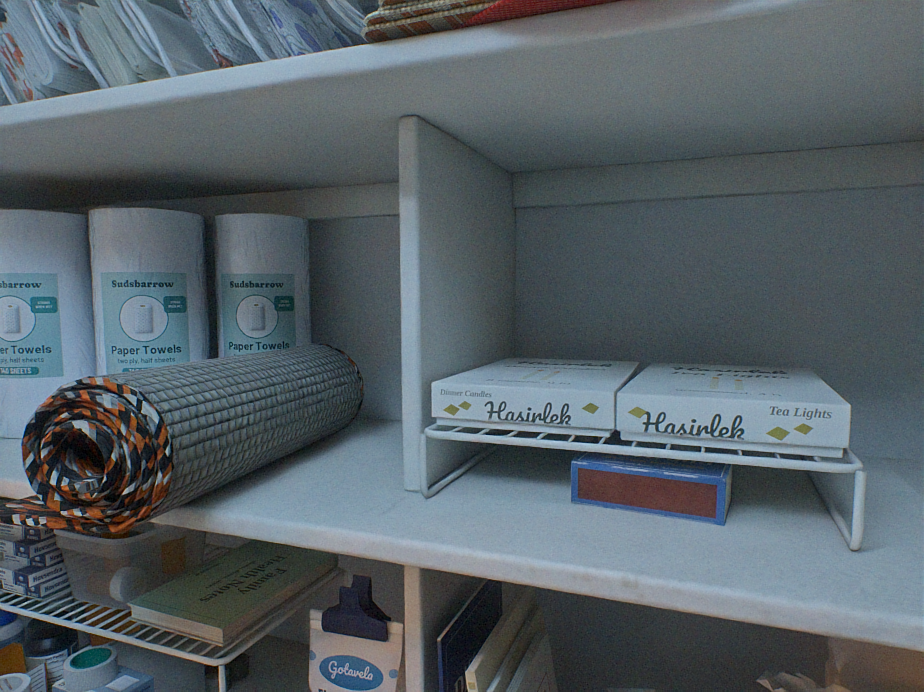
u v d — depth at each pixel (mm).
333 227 895
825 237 675
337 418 727
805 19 348
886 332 662
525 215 792
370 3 823
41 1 602
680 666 772
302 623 979
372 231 873
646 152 669
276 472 624
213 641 681
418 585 563
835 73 433
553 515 498
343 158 692
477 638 635
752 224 699
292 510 512
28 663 782
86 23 581
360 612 687
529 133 589
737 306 712
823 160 653
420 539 450
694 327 731
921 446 660
